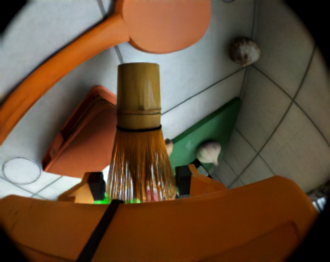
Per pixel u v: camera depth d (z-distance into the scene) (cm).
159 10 10.3
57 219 6.3
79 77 12.4
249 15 15.9
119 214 7.1
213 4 12.8
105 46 10.9
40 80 9.4
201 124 28.4
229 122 34.8
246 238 5.1
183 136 27.9
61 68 9.9
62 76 10.5
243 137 39.6
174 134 27.6
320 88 13.0
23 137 12.4
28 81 8.9
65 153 14.3
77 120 14.6
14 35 6.3
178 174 11.9
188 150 32.7
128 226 6.4
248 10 15.1
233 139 44.9
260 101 27.6
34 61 8.9
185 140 28.7
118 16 9.6
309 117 17.3
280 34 15.1
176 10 10.7
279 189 7.4
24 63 8.4
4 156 11.8
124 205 7.8
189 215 6.9
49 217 6.3
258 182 8.5
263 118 29.1
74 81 12.4
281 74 19.4
